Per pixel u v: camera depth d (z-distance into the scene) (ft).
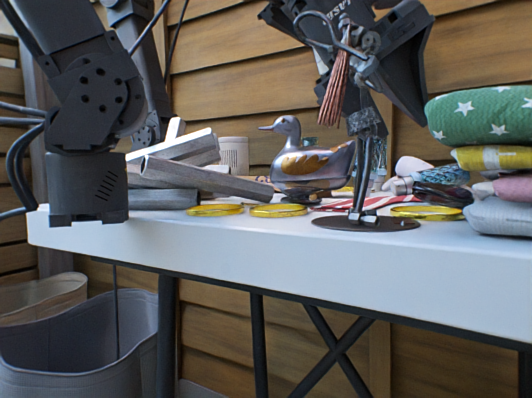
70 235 1.341
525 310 0.618
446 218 0.943
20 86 4.083
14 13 1.108
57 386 1.937
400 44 0.954
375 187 1.995
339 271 0.787
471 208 0.751
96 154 0.971
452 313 0.676
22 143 0.971
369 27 1.098
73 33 0.947
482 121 0.679
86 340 2.938
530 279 0.611
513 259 0.620
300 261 0.836
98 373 1.982
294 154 1.665
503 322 0.636
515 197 0.704
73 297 3.027
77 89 0.919
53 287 3.571
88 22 0.953
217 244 0.967
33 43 1.122
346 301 0.784
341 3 1.083
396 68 1.052
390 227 0.841
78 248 1.320
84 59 0.946
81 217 1.030
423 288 0.698
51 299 2.907
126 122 0.979
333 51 0.934
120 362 2.057
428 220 0.956
